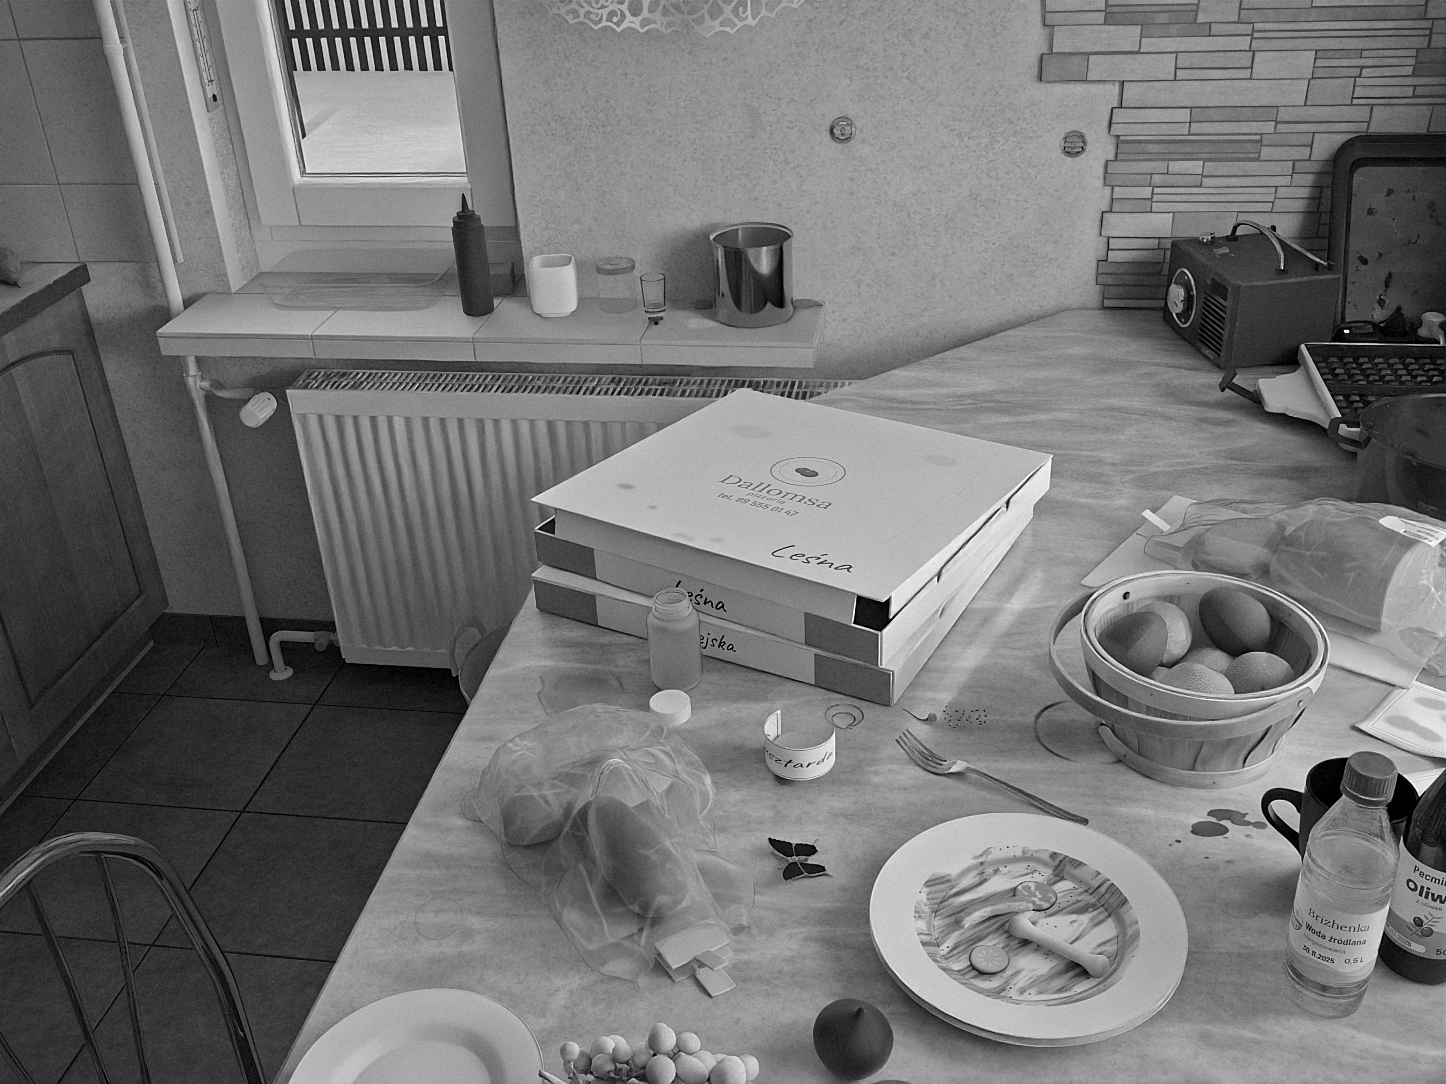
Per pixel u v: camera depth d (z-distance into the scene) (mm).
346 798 2619
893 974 1110
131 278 2681
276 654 2950
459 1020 1100
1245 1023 1082
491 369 2655
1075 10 2183
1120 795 1318
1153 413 2035
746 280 2335
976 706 1447
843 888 1228
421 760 2708
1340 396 1964
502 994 1141
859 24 2250
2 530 2501
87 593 2756
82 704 2863
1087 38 2199
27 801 2654
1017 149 2306
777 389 2485
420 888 1252
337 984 1159
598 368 2619
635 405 2489
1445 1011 1084
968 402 2097
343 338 2447
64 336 2653
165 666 3031
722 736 1423
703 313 2453
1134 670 1332
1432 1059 1046
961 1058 1066
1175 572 1432
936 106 2293
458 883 1256
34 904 1184
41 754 2739
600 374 2624
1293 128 2217
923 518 1559
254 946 2303
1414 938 1089
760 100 2332
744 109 2344
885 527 1538
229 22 2503
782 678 1506
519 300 2553
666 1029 978
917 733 1413
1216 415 2019
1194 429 1983
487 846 1296
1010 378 2166
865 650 1426
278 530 2915
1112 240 2342
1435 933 1078
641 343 2363
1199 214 2303
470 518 2668
